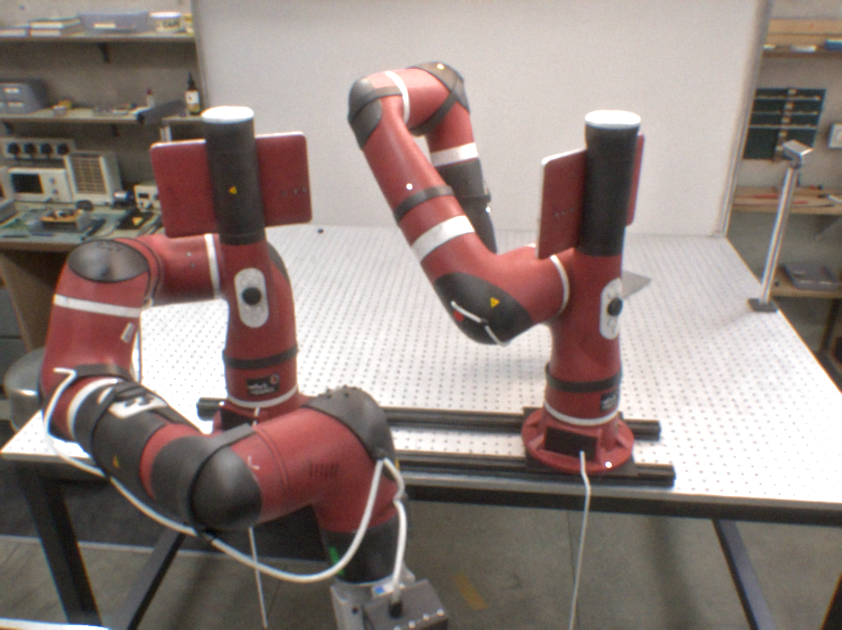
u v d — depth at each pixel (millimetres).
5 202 3016
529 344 1786
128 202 3131
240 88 2349
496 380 1643
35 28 2816
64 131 3222
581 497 1347
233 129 1143
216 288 1312
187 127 3151
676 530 2456
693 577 2275
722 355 1731
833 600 1456
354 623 714
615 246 1170
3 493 2647
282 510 639
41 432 1484
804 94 2807
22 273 3007
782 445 1424
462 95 1321
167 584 2270
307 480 642
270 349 1320
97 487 2674
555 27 2169
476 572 2302
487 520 2507
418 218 1170
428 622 639
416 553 2376
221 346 1791
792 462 1378
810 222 3040
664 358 1721
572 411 1288
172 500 636
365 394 708
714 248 2321
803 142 2889
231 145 1154
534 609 2173
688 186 2348
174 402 1577
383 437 696
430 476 1353
